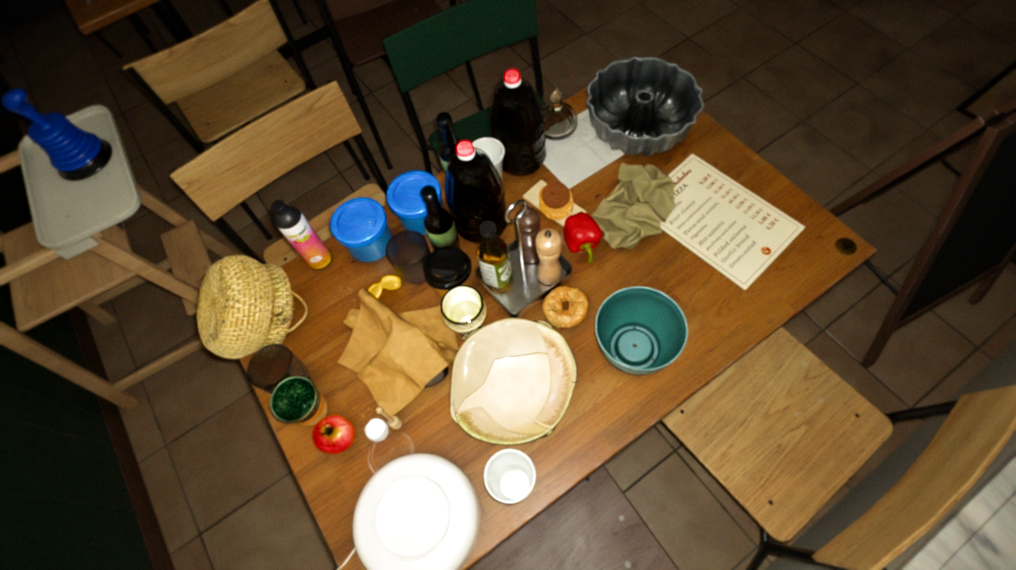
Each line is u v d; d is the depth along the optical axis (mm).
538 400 1016
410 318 1086
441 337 1089
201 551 1648
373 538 891
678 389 1013
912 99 2251
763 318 1065
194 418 1845
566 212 1185
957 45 2371
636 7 2641
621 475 1659
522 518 931
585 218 1120
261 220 2212
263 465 1754
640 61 1285
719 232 1160
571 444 981
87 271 1486
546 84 2447
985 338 1770
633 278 1126
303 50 2678
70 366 1578
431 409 1030
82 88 2669
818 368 1307
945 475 918
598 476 1232
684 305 1090
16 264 1268
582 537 1177
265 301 989
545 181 1259
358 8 1748
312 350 1105
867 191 1427
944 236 1311
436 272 1023
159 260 2158
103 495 1545
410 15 2030
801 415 1260
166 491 1739
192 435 1818
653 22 2583
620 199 1176
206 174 1337
